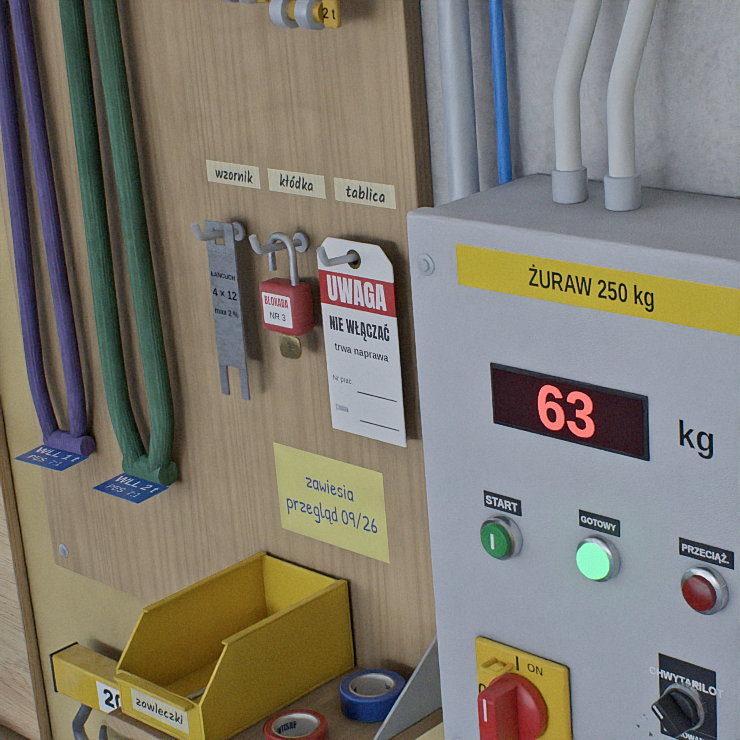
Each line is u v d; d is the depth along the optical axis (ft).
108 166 4.858
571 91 3.547
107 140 4.828
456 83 3.816
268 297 4.386
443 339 3.657
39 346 5.268
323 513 4.641
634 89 3.478
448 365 3.668
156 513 5.172
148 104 4.662
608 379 3.382
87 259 5.049
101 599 5.624
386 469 4.425
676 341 3.244
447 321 3.634
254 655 4.429
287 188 4.379
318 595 4.565
